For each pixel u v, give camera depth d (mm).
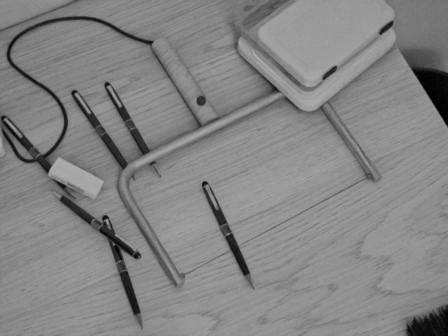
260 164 1248
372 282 1191
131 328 1162
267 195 1232
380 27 1264
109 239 1185
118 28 1317
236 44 1316
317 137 1265
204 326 1165
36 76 1290
